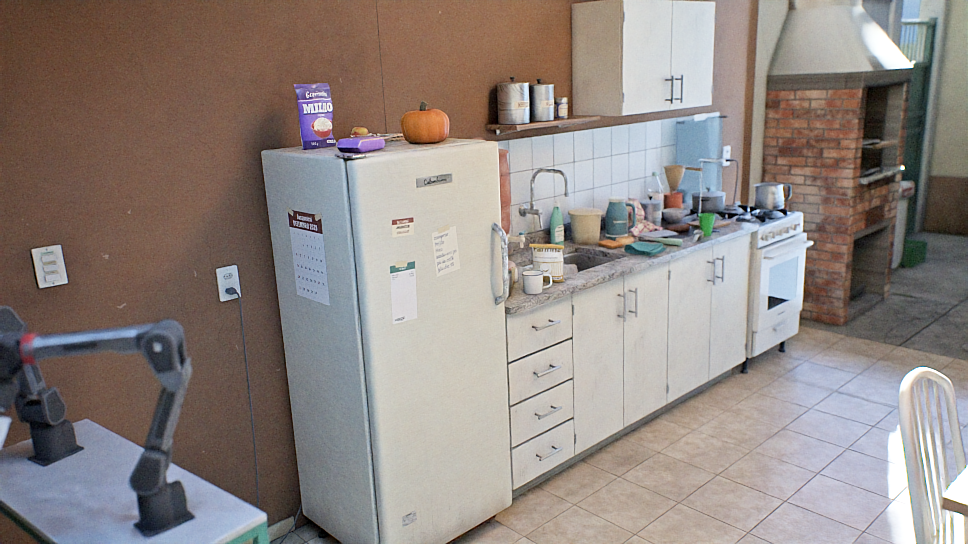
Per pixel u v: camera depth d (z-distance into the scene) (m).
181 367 1.565
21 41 2.153
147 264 2.478
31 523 1.640
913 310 5.283
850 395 4.012
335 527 2.790
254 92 2.636
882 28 6.202
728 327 4.068
